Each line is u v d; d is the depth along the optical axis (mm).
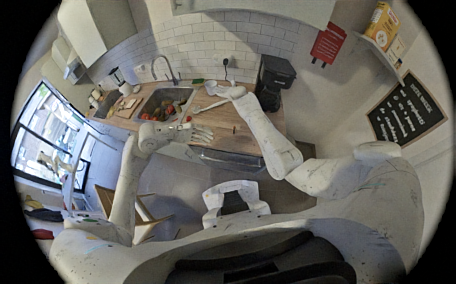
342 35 236
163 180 1313
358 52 269
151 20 324
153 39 478
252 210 261
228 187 1060
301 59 553
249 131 650
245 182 1033
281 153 298
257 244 64
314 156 1502
